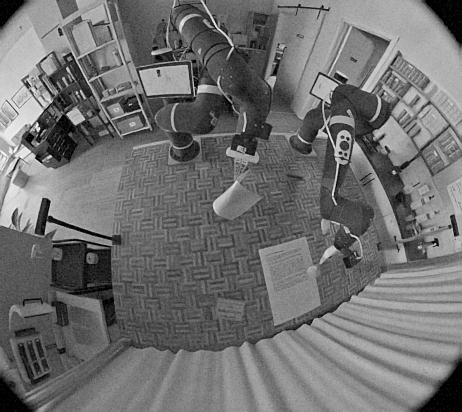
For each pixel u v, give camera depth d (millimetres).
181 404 150
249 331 510
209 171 832
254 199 597
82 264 521
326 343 315
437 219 414
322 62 1313
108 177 1682
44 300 430
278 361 311
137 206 725
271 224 724
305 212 760
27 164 1808
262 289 596
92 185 1620
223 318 501
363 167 962
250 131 362
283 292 589
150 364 321
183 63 354
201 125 514
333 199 339
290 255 663
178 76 404
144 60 2326
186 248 657
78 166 1757
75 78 816
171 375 268
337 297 564
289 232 711
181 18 187
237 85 231
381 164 854
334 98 304
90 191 1581
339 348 253
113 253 612
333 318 459
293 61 1835
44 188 1545
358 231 328
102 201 1534
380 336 187
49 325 358
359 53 894
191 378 271
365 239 702
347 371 144
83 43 494
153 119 2122
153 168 828
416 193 657
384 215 789
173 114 486
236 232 701
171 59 348
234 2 1296
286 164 889
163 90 462
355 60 1038
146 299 542
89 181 1645
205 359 391
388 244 592
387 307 296
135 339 443
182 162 833
